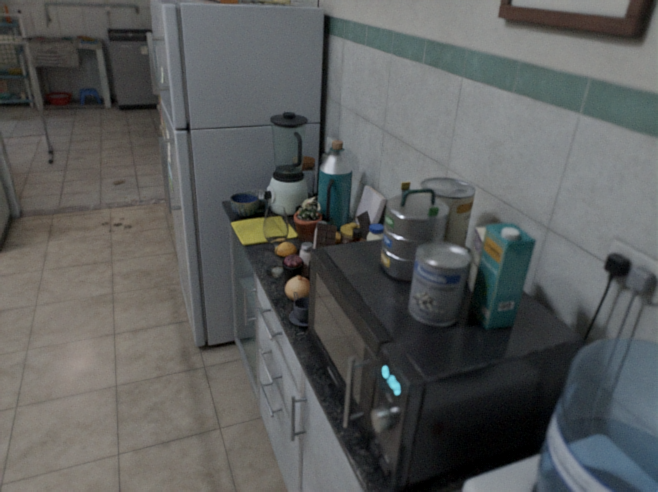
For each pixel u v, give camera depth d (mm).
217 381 2386
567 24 967
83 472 1924
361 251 1225
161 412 2202
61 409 2188
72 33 6627
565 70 1016
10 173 3667
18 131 5644
